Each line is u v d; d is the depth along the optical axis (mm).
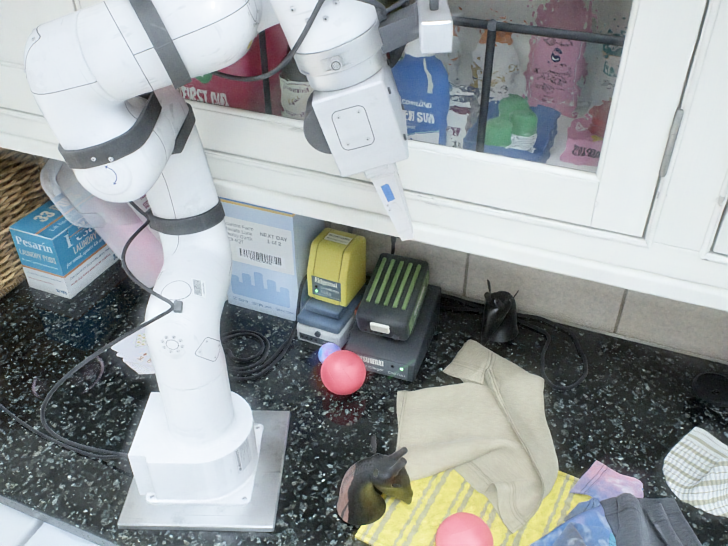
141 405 1028
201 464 840
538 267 745
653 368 1089
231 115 800
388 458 843
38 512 892
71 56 578
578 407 1024
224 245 846
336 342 1104
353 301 1141
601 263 719
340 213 807
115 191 647
